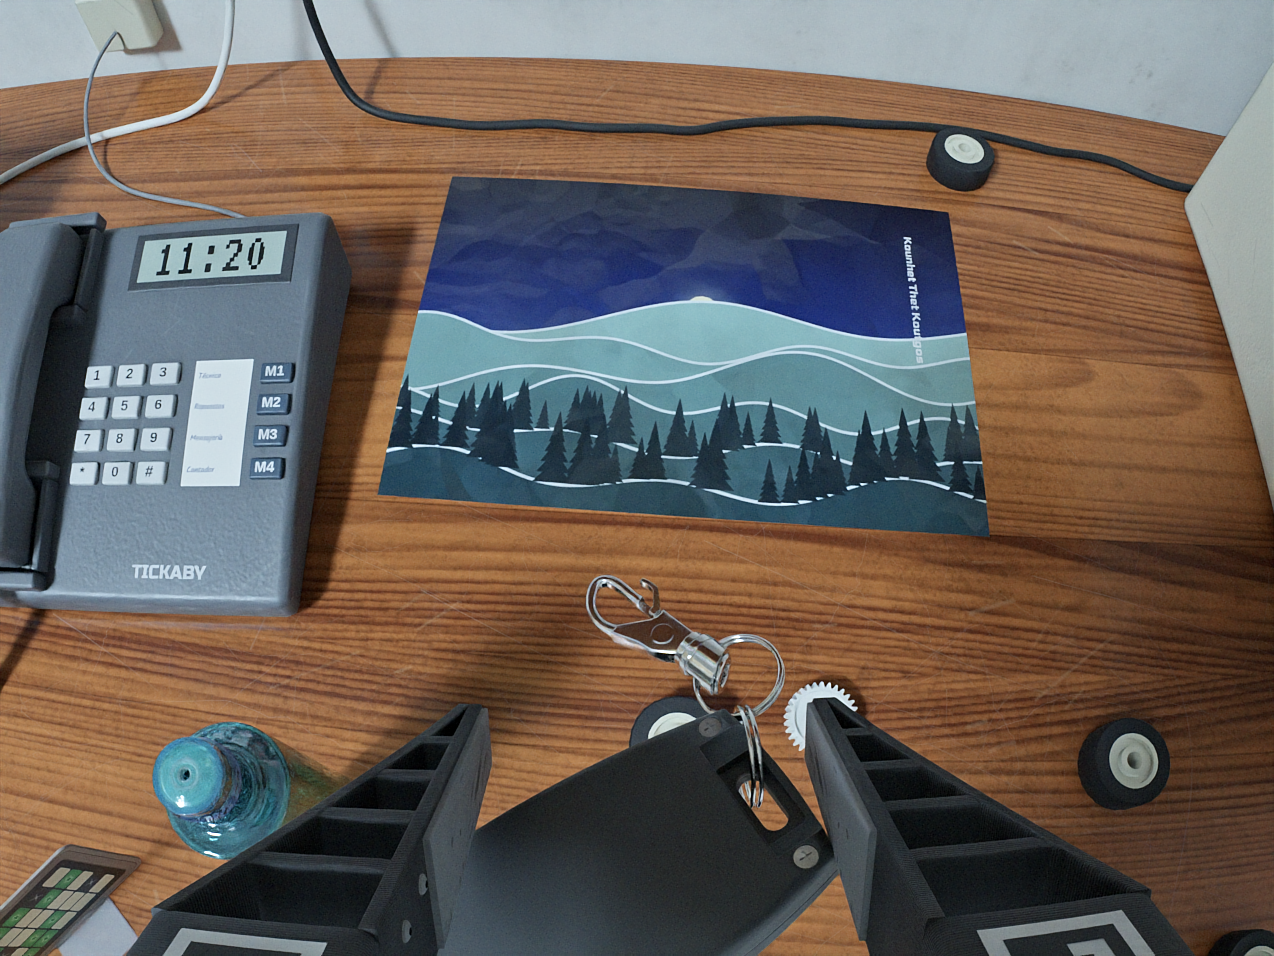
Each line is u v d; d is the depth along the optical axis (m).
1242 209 0.459
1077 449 0.455
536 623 0.408
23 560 0.375
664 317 0.483
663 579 0.419
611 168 0.531
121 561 0.387
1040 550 0.430
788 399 0.463
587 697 0.394
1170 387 0.475
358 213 0.513
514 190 0.521
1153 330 0.493
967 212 0.526
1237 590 0.422
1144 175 0.544
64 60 0.566
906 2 0.525
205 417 0.405
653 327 0.480
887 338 0.482
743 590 0.418
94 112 0.558
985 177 0.526
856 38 0.554
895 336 0.482
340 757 0.379
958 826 0.110
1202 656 0.406
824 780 0.134
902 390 0.467
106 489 0.396
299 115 0.551
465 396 0.459
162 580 0.386
